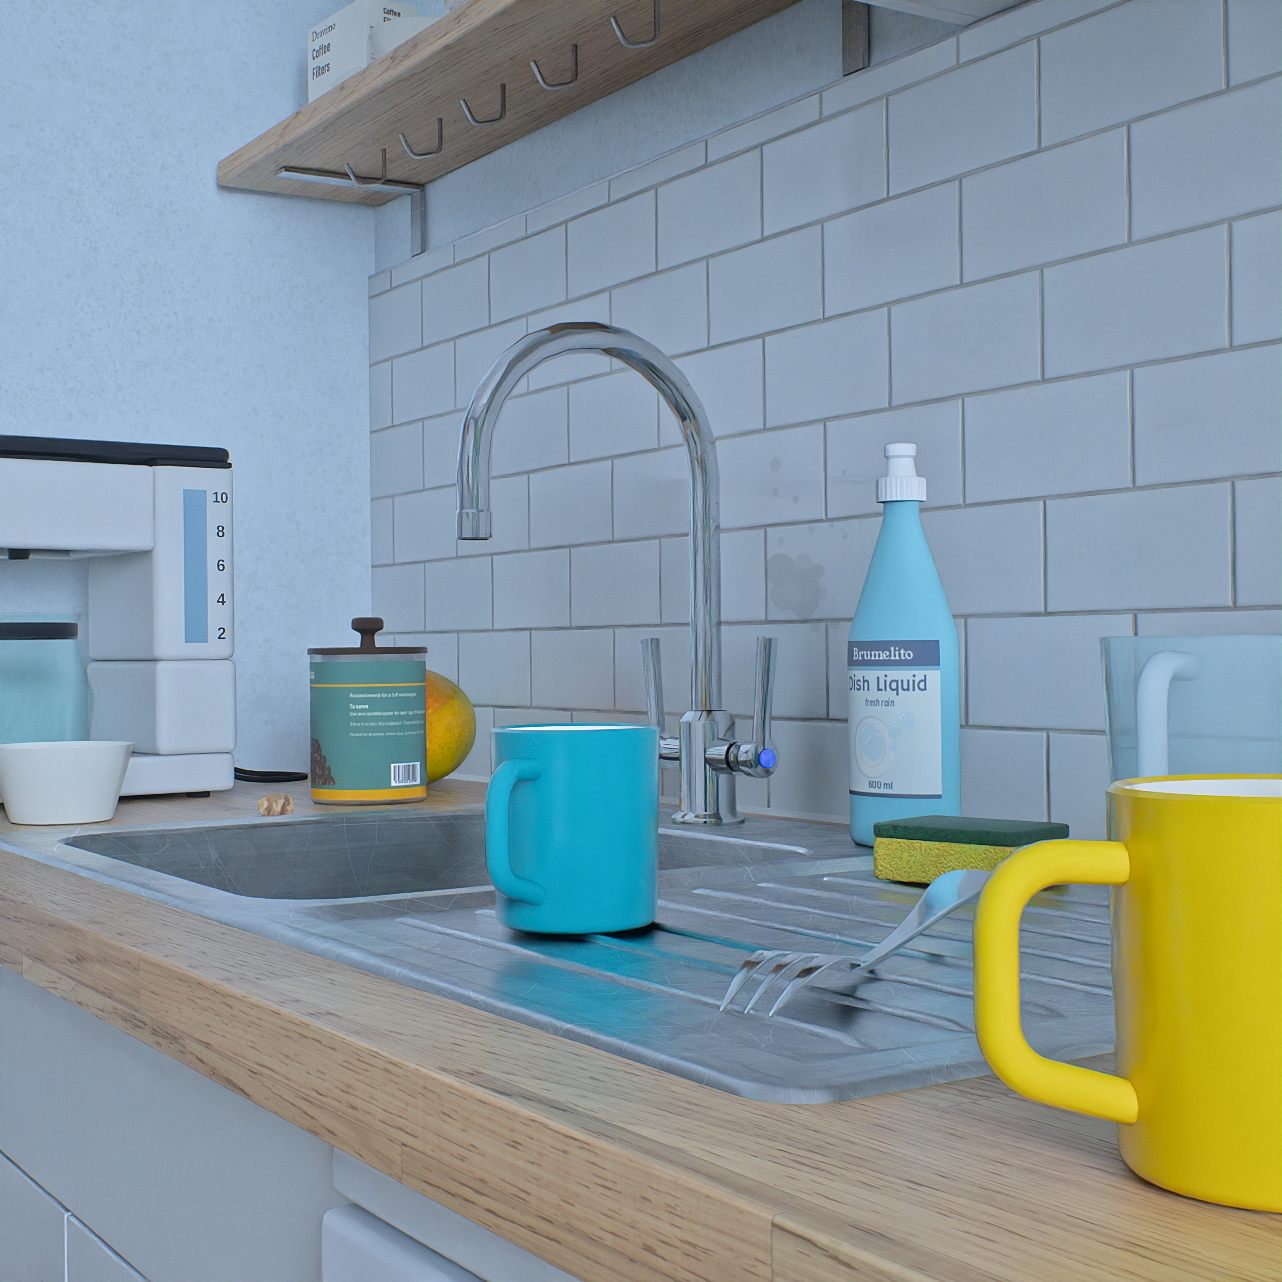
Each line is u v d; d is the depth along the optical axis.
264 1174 0.796
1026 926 0.869
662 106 1.583
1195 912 0.425
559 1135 0.506
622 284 1.621
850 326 1.359
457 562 1.888
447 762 1.734
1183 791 0.489
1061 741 1.184
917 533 1.169
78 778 1.415
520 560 1.777
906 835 1.034
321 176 1.898
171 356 1.945
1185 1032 0.428
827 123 1.381
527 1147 0.521
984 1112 0.516
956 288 1.264
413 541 1.973
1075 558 1.173
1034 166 1.201
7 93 1.857
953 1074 0.555
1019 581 1.215
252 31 1.998
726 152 1.489
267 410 2.002
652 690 1.406
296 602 2.017
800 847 1.184
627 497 1.616
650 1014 0.680
